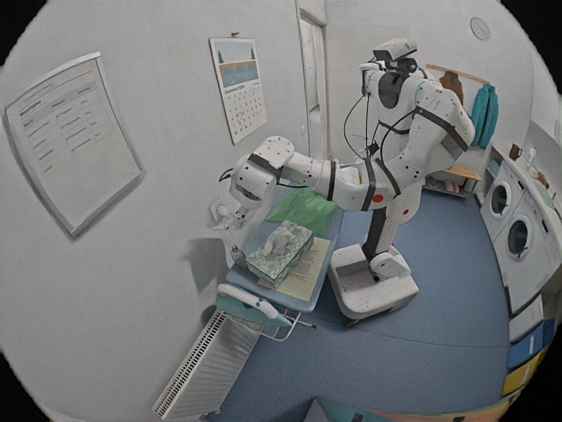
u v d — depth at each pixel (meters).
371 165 0.477
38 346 0.150
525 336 0.446
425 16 1.031
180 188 0.563
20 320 0.125
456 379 0.670
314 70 5.512
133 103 0.357
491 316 0.879
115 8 0.196
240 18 0.563
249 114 0.790
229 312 0.627
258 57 0.746
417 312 1.187
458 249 1.489
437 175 2.164
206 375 0.663
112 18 0.207
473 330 0.885
